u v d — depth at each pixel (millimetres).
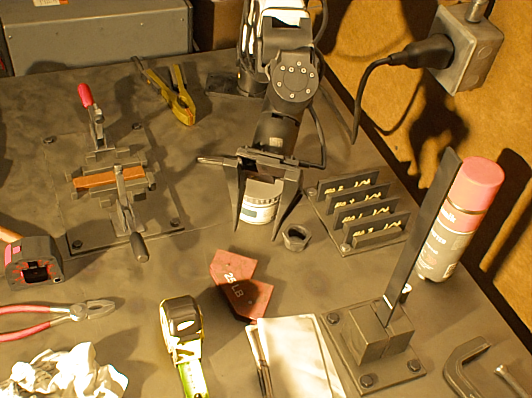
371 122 1390
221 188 1196
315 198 1193
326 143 1309
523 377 994
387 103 1315
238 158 1243
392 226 1137
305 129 1332
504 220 1066
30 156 1204
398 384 961
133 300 1015
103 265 1055
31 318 980
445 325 1041
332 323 1008
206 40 1784
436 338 1023
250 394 929
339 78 1484
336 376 959
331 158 1280
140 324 988
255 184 1111
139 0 1596
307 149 1291
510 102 997
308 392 933
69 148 1217
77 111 1300
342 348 982
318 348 983
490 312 1067
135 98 1345
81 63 1602
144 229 1098
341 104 1398
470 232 998
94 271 1045
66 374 891
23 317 980
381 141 1368
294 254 1107
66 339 962
